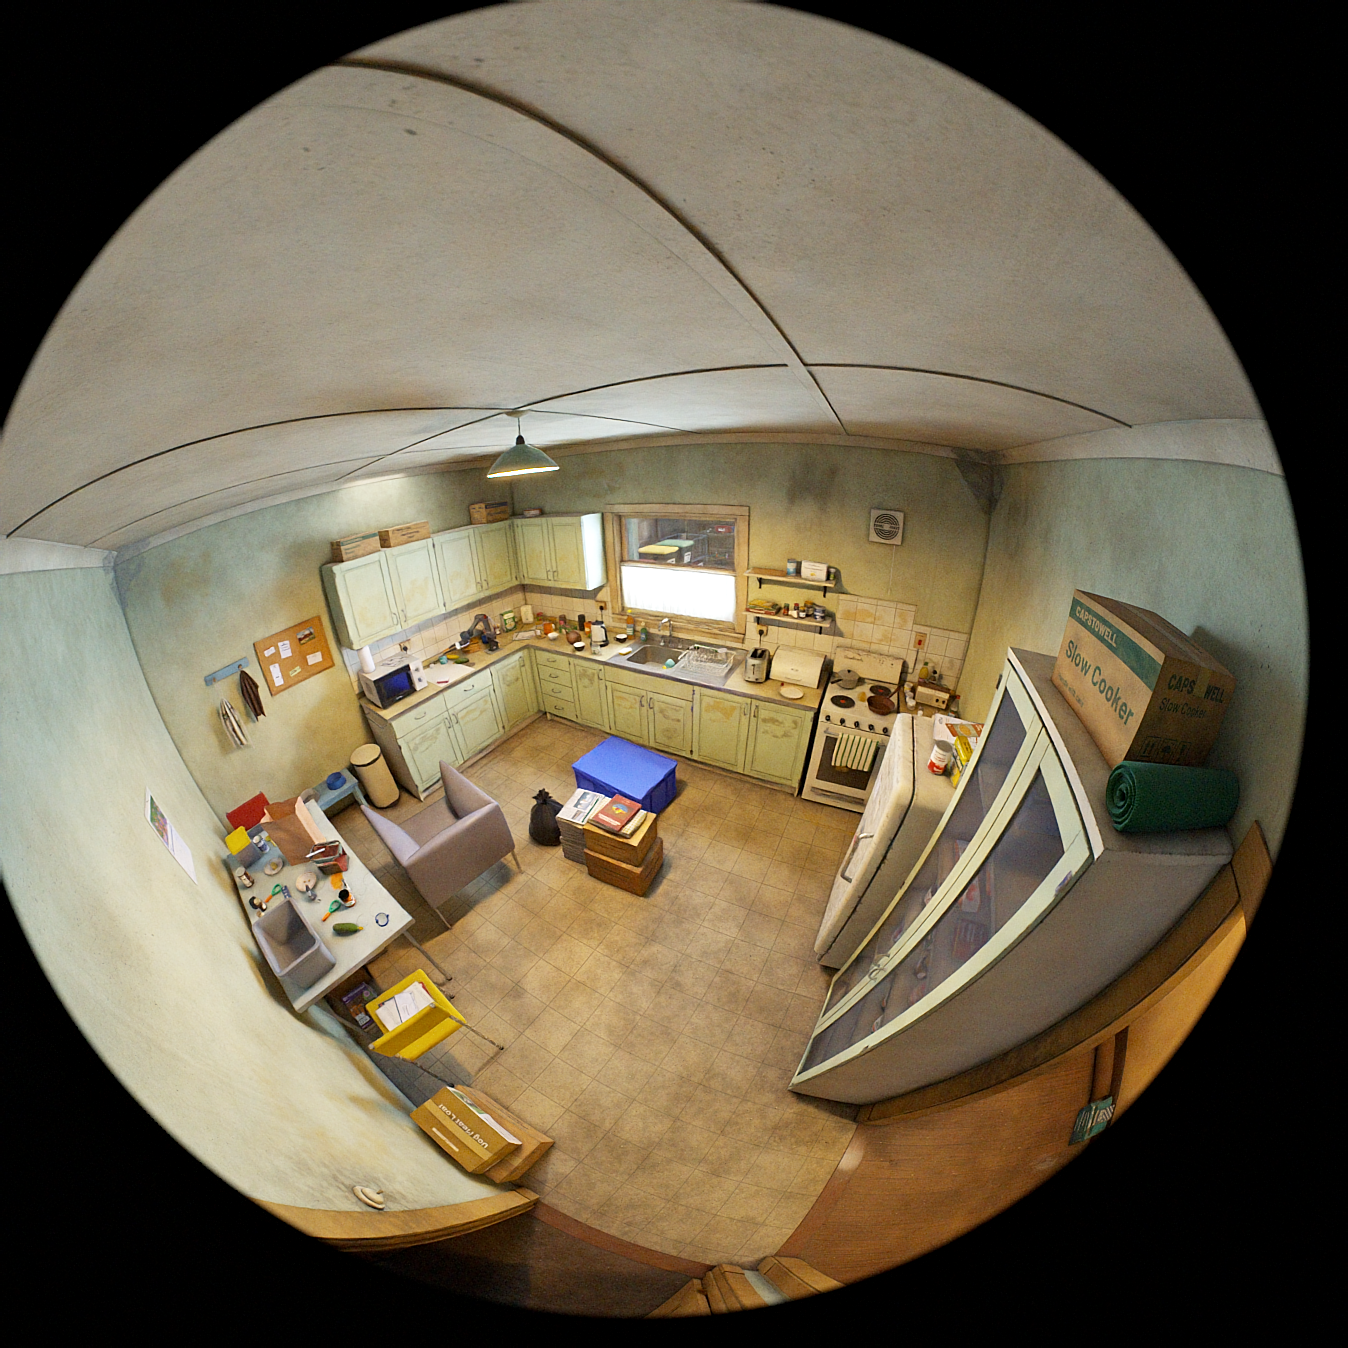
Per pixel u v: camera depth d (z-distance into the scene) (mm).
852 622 2898
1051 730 493
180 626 1643
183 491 854
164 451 442
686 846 2748
